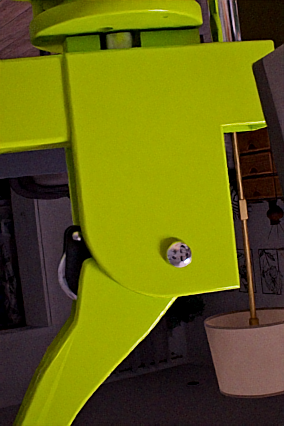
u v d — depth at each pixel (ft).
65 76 0.954
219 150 0.989
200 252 0.983
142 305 0.994
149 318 0.996
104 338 0.985
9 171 2.824
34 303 22.854
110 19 0.927
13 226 24.594
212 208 0.986
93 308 0.981
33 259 22.660
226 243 0.990
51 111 0.952
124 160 0.964
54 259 23.596
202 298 25.013
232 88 0.993
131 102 0.966
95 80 0.957
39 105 0.949
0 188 24.084
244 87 0.996
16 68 0.944
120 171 0.963
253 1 1.309
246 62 0.997
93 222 0.956
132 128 0.966
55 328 23.439
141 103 0.968
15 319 24.309
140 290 0.968
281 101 0.260
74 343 0.977
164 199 0.974
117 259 0.962
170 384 23.253
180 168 0.978
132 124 0.966
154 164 0.971
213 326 8.547
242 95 0.995
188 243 0.980
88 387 0.981
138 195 0.967
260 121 1.001
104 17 0.913
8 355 22.609
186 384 22.880
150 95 0.971
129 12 0.904
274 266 21.674
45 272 22.530
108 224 0.959
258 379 8.356
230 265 0.991
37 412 0.969
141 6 0.905
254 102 0.999
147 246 0.969
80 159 0.953
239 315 9.450
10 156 2.827
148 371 25.256
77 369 0.978
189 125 0.981
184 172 0.979
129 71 0.966
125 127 0.964
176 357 25.467
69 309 23.793
